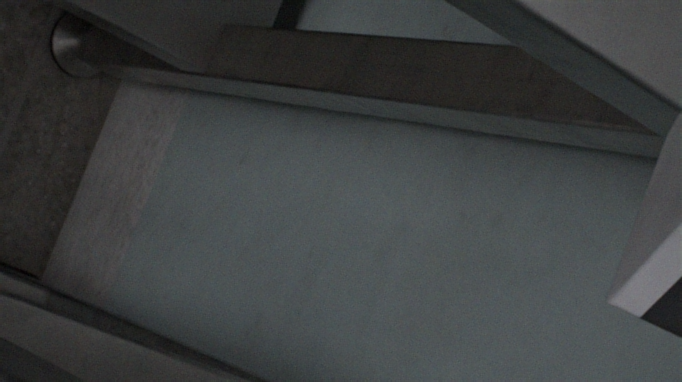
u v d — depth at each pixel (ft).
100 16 3.248
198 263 3.581
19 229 4.107
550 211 2.743
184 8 3.363
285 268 3.305
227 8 3.428
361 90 2.927
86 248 4.030
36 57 4.070
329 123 3.378
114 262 3.888
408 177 3.093
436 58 2.782
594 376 2.522
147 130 4.009
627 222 2.590
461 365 2.774
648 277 0.399
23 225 4.112
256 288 3.362
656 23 1.786
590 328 2.567
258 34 3.298
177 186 3.785
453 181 2.980
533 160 2.826
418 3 3.285
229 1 3.428
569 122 2.455
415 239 3.004
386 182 3.142
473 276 2.836
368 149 3.232
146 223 3.836
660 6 1.786
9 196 4.078
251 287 3.378
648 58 1.786
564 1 1.696
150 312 3.666
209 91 3.614
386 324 2.978
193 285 3.563
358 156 3.250
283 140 3.495
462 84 2.697
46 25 4.075
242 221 3.503
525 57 2.593
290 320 3.223
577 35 1.715
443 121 2.845
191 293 3.557
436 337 2.853
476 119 2.706
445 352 2.819
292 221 3.350
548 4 1.683
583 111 2.436
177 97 3.950
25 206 4.108
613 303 0.423
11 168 4.071
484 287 2.803
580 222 2.675
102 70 3.980
